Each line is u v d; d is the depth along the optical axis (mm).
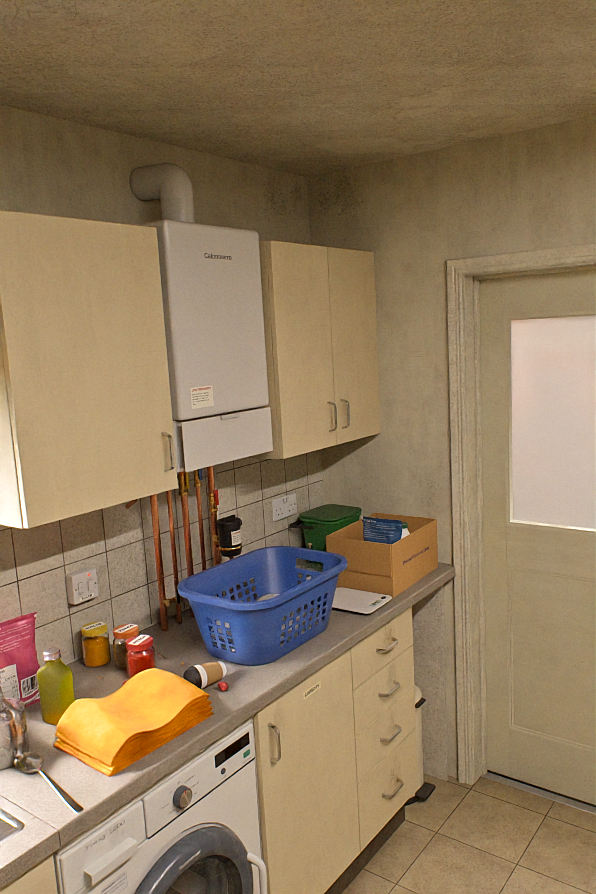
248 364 2250
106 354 1790
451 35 1593
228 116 2081
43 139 1980
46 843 1370
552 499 2676
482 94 2011
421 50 1669
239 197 2620
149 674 1837
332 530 2834
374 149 2551
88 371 1750
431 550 2741
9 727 1599
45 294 1646
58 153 2019
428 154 2619
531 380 2652
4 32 1454
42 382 1651
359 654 2290
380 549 2496
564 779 2802
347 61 1711
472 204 2552
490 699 2938
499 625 2863
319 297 2497
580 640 2684
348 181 2830
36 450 1647
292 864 2053
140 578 2334
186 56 1627
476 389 2730
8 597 1963
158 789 1641
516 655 2847
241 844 1825
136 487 1887
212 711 1803
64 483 1711
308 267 2438
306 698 2068
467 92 1987
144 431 1899
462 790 2887
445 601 2869
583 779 2756
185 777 1705
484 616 2888
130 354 1850
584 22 1563
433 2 1427
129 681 1827
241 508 2714
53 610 2079
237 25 1481
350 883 2432
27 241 1603
